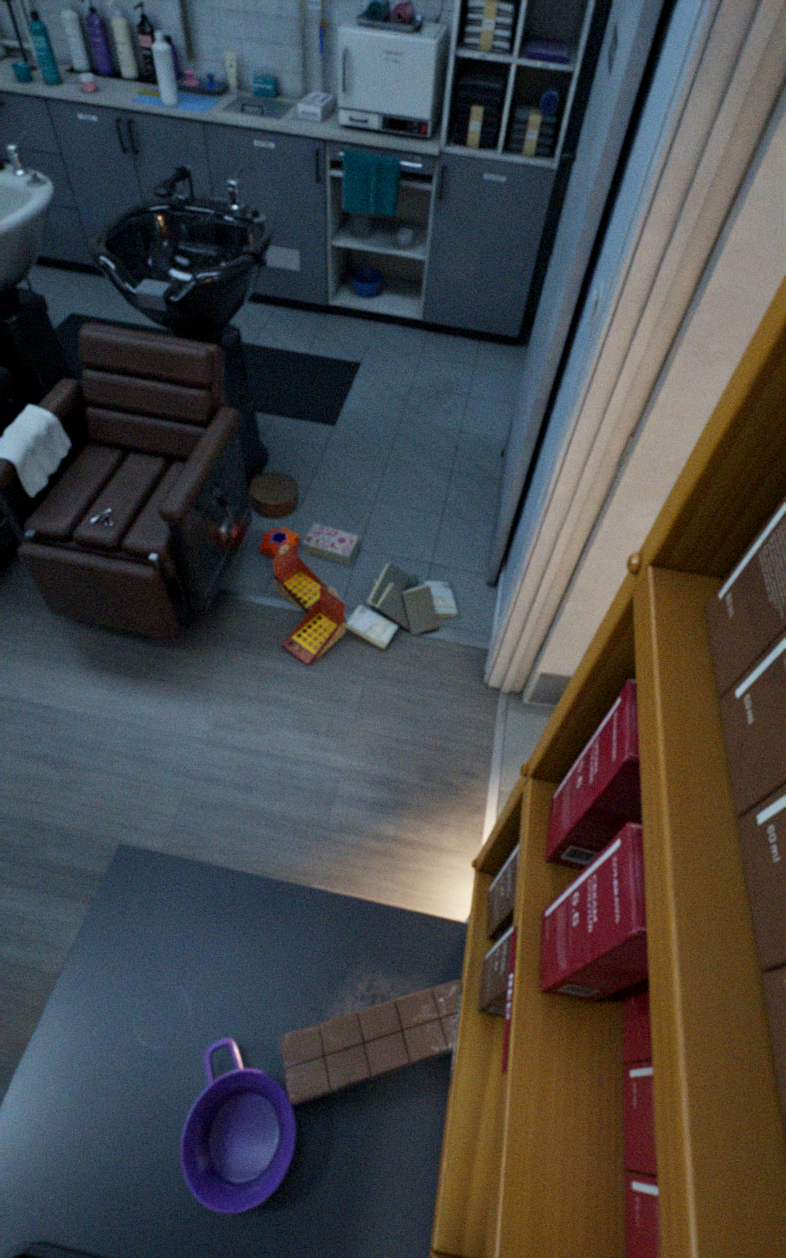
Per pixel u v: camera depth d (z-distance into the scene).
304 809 1.982
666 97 1.143
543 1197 0.318
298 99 3.273
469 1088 0.523
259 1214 0.749
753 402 0.214
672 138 1.016
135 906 0.938
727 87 0.949
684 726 0.230
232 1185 0.752
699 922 0.190
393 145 3.000
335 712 2.192
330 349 3.546
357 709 2.205
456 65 2.871
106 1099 0.803
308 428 3.114
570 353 1.792
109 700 2.162
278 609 2.441
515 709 2.248
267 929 0.931
